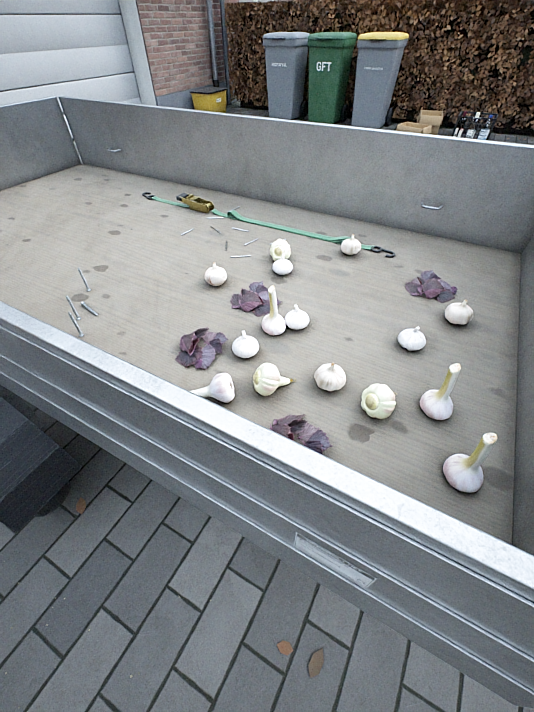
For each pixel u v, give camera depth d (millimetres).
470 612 270
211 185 1434
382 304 860
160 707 703
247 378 688
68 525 958
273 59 4213
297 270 979
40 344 379
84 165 1709
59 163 1642
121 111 1417
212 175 1399
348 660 751
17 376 566
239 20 4634
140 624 800
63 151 1639
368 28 4103
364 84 3939
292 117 4604
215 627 794
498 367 702
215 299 882
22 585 857
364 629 789
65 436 1163
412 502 238
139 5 3832
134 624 800
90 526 956
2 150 1426
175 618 807
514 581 207
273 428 577
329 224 1194
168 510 985
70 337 365
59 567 885
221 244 1097
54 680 733
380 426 604
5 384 683
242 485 348
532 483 478
